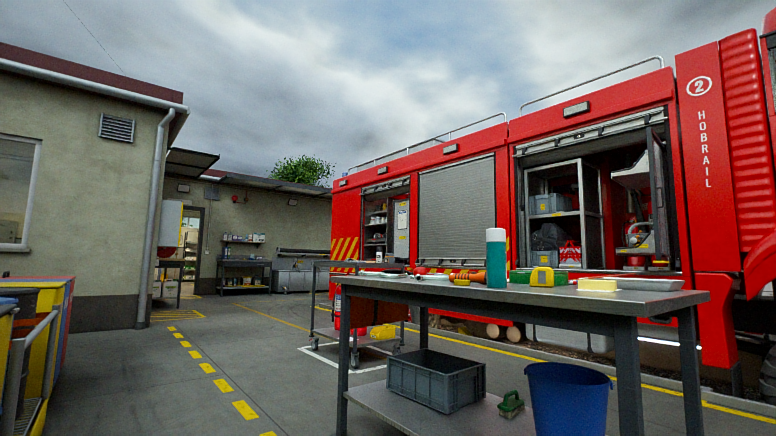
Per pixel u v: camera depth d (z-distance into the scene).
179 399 2.181
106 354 3.158
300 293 9.478
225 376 2.627
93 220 4.189
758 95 2.435
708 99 2.644
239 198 9.325
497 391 2.424
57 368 2.317
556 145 3.479
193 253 13.661
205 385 2.432
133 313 4.352
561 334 3.345
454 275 1.423
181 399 2.181
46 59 3.957
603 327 0.873
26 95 3.917
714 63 2.636
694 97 2.711
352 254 6.267
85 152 4.195
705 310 2.536
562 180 4.255
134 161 4.492
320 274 9.856
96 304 4.140
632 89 3.032
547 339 3.447
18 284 1.941
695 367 1.158
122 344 3.533
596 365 2.932
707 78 2.658
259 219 9.611
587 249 3.464
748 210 2.418
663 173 2.862
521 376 2.761
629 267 3.441
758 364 4.050
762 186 2.375
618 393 0.831
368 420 1.942
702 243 2.597
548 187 4.259
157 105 4.535
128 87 4.418
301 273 9.503
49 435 1.710
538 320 1.004
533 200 3.904
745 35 2.512
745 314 2.914
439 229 4.688
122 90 4.298
